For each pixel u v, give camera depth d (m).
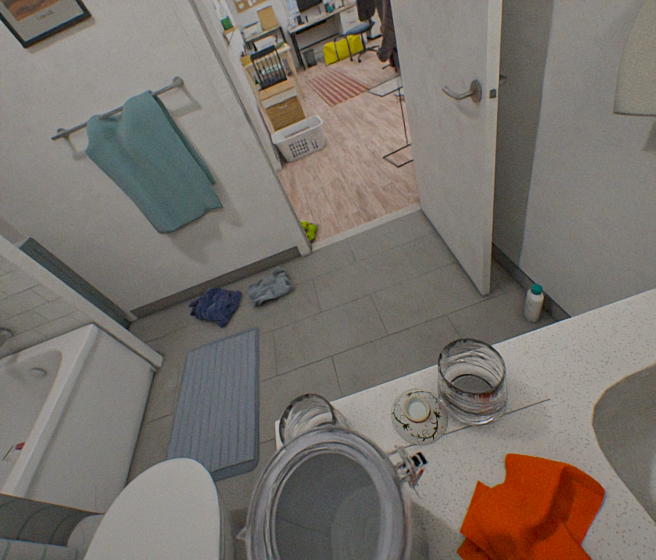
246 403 1.536
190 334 2.032
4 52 1.285
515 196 1.301
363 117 3.777
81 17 1.248
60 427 1.245
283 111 3.520
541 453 0.386
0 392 1.591
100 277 2.050
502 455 0.397
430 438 0.429
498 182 1.382
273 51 4.472
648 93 0.615
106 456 1.381
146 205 1.654
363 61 5.759
